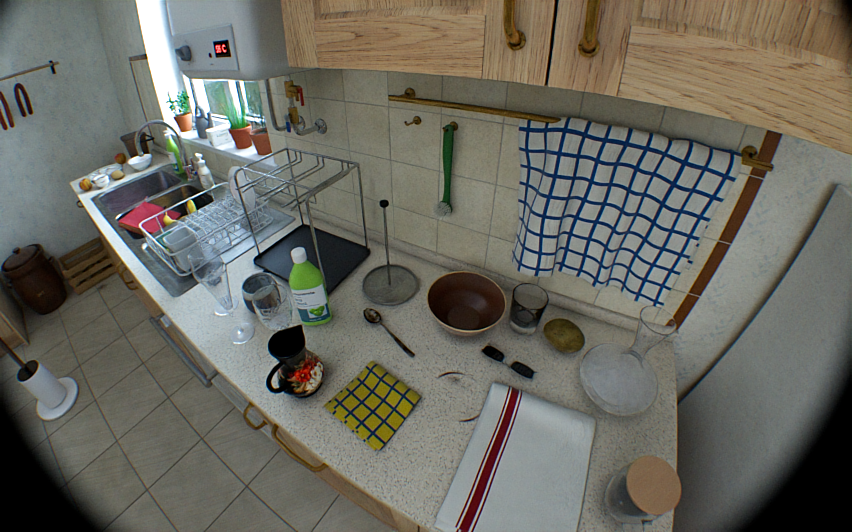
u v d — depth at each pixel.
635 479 0.340
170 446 1.085
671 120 0.508
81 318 1.622
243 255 0.977
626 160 0.530
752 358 0.477
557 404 0.557
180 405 1.268
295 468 1.096
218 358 0.647
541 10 0.283
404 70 0.388
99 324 1.609
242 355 0.661
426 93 0.742
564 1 0.269
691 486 0.472
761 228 0.483
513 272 0.842
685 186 0.470
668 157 0.485
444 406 0.578
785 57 0.189
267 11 0.575
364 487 0.443
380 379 0.616
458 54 0.346
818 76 0.177
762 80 0.207
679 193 0.479
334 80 0.864
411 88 0.751
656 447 0.461
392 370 0.649
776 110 0.209
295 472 1.081
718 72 0.226
